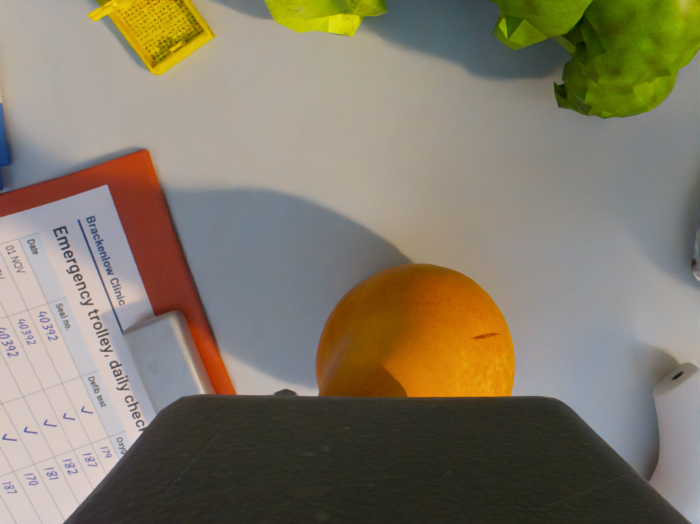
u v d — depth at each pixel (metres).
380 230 0.217
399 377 0.138
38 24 0.176
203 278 0.199
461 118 0.223
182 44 0.185
